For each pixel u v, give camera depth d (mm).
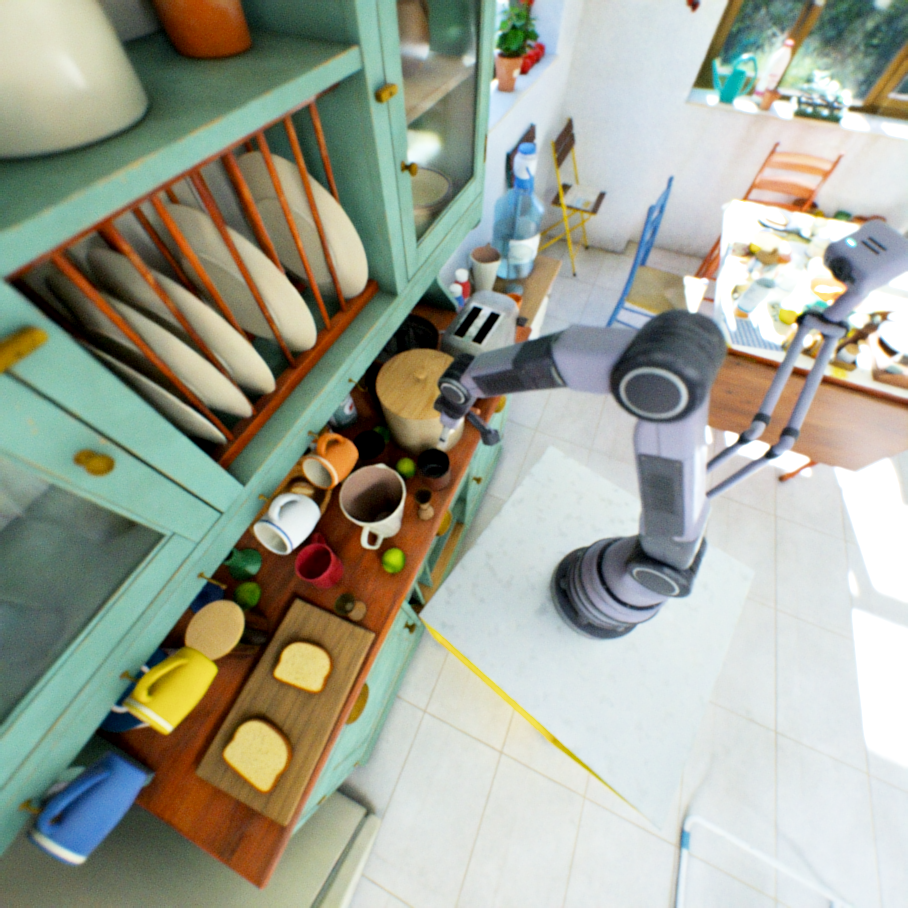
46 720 389
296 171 530
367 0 439
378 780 1383
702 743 1454
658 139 2443
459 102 849
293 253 649
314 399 626
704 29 2017
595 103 2427
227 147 395
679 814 1349
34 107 276
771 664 1594
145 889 648
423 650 1600
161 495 420
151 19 463
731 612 857
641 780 704
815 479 2050
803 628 1668
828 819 1348
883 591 1754
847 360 1408
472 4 716
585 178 2778
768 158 2150
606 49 2219
